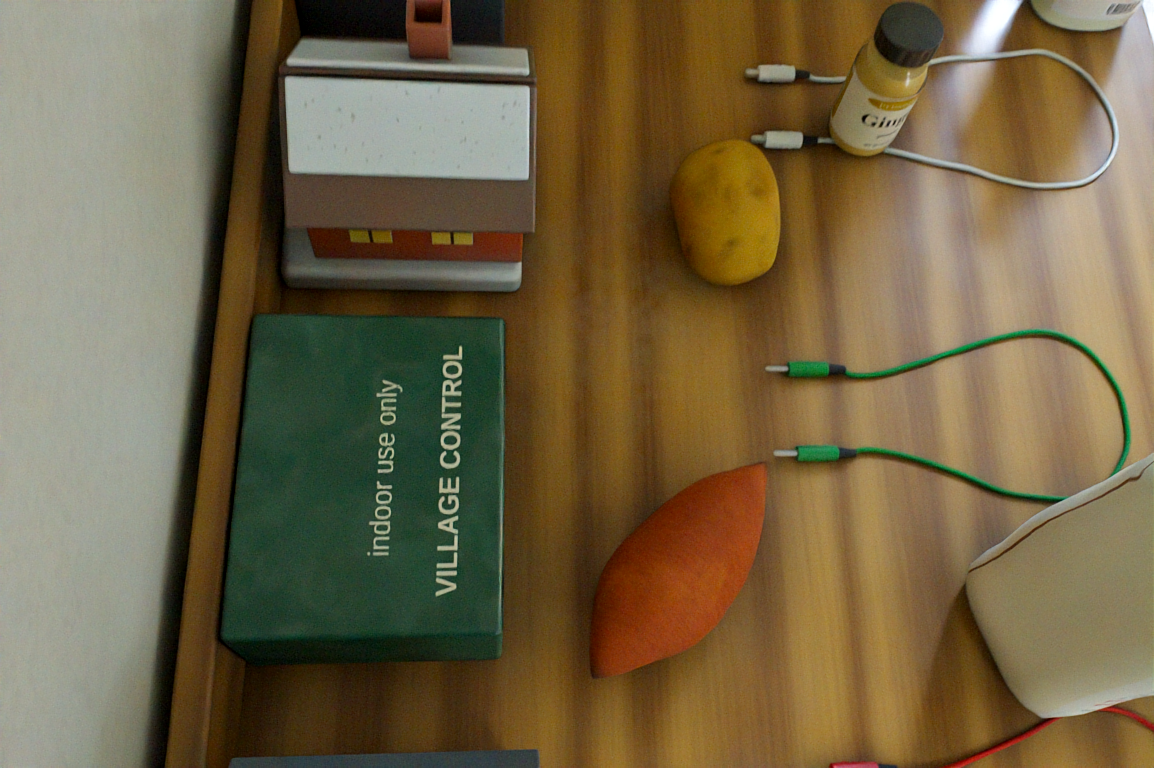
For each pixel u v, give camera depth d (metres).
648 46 0.773
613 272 0.702
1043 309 0.720
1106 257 0.740
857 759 0.599
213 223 0.626
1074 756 0.611
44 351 0.393
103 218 0.451
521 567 0.623
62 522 0.410
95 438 0.444
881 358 0.695
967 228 0.739
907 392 0.688
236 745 0.567
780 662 0.616
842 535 0.648
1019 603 0.573
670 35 0.779
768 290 0.707
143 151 0.502
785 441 0.667
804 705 0.608
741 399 0.675
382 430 0.568
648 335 0.687
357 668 0.594
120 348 0.473
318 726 0.581
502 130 0.594
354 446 0.563
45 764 0.392
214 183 0.628
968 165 0.759
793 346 0.693
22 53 0.370
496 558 0.548
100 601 0.451
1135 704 0.625
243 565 0.535
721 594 0.575
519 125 0.594
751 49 0.781
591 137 0.740
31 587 0.382
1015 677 0.598
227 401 0.572
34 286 0.383
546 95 0.749
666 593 0.564
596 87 0.756
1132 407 0.698
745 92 0.766
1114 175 0.767
